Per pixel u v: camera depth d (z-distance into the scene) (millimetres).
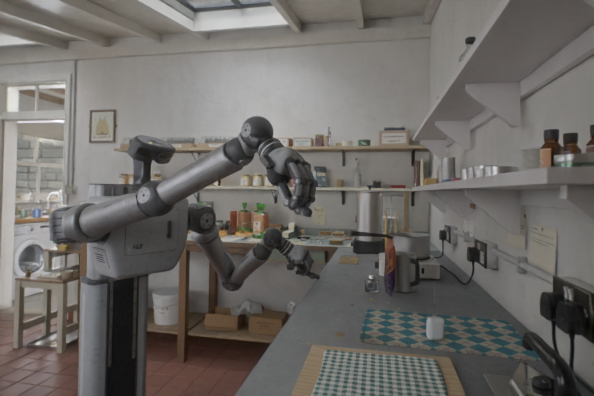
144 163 1327
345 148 2881
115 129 3541
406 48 3045
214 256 1563
